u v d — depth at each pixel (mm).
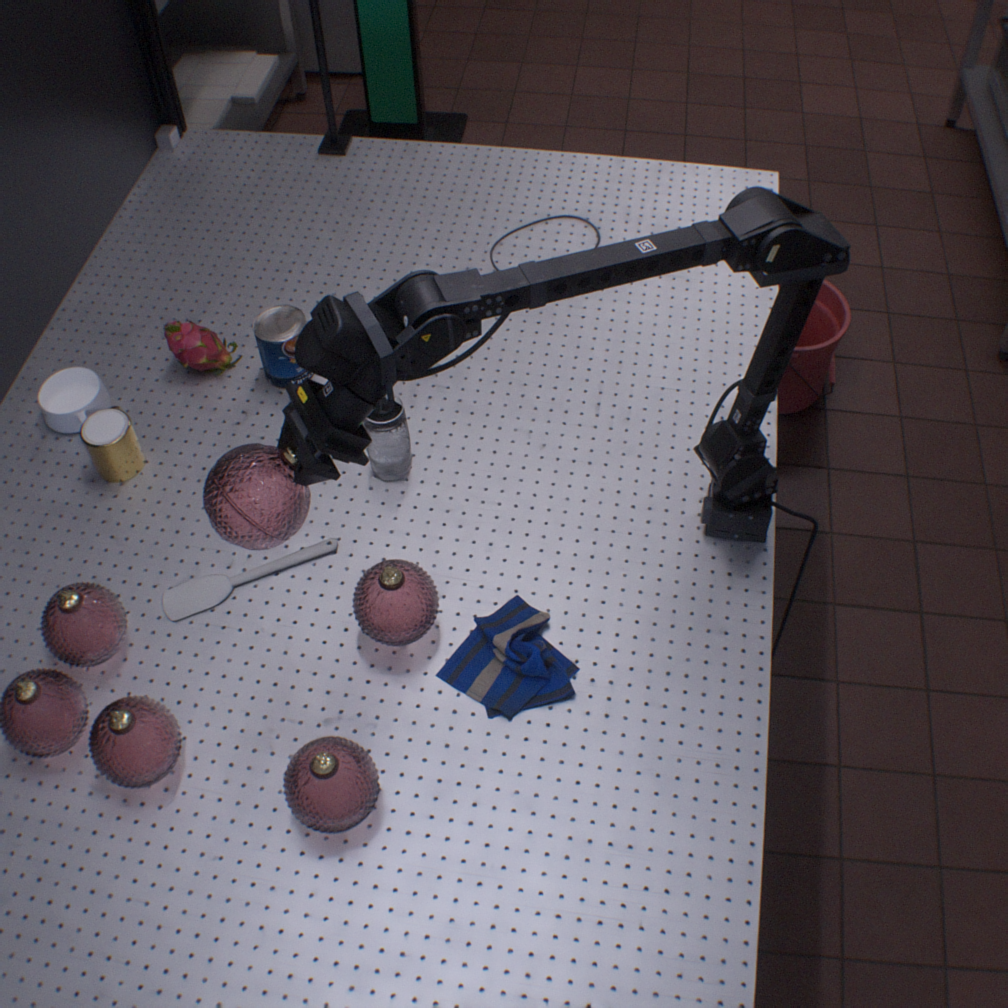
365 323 1087
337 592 1580
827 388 2867
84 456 1753
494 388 1817
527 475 1702
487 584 1582
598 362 1847
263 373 1854
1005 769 2198
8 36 1684
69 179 1949
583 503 1666
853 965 1971
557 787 1390
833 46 3941
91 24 1932
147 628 1550
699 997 1223
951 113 3557
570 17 4094
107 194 2098
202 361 1816
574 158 2206
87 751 1433
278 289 1985
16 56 1717
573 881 1314
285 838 1356
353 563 1610
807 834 2134
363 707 1467
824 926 2020
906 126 3612
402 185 2166
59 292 1974
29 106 1781
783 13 4098
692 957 1252
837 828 2139
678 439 1739
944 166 3469
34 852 1346
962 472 2683
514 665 1473
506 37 4010
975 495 2638
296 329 1758
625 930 1275
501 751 1422
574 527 1639
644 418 1768
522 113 3687
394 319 1136
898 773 2205
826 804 2171
